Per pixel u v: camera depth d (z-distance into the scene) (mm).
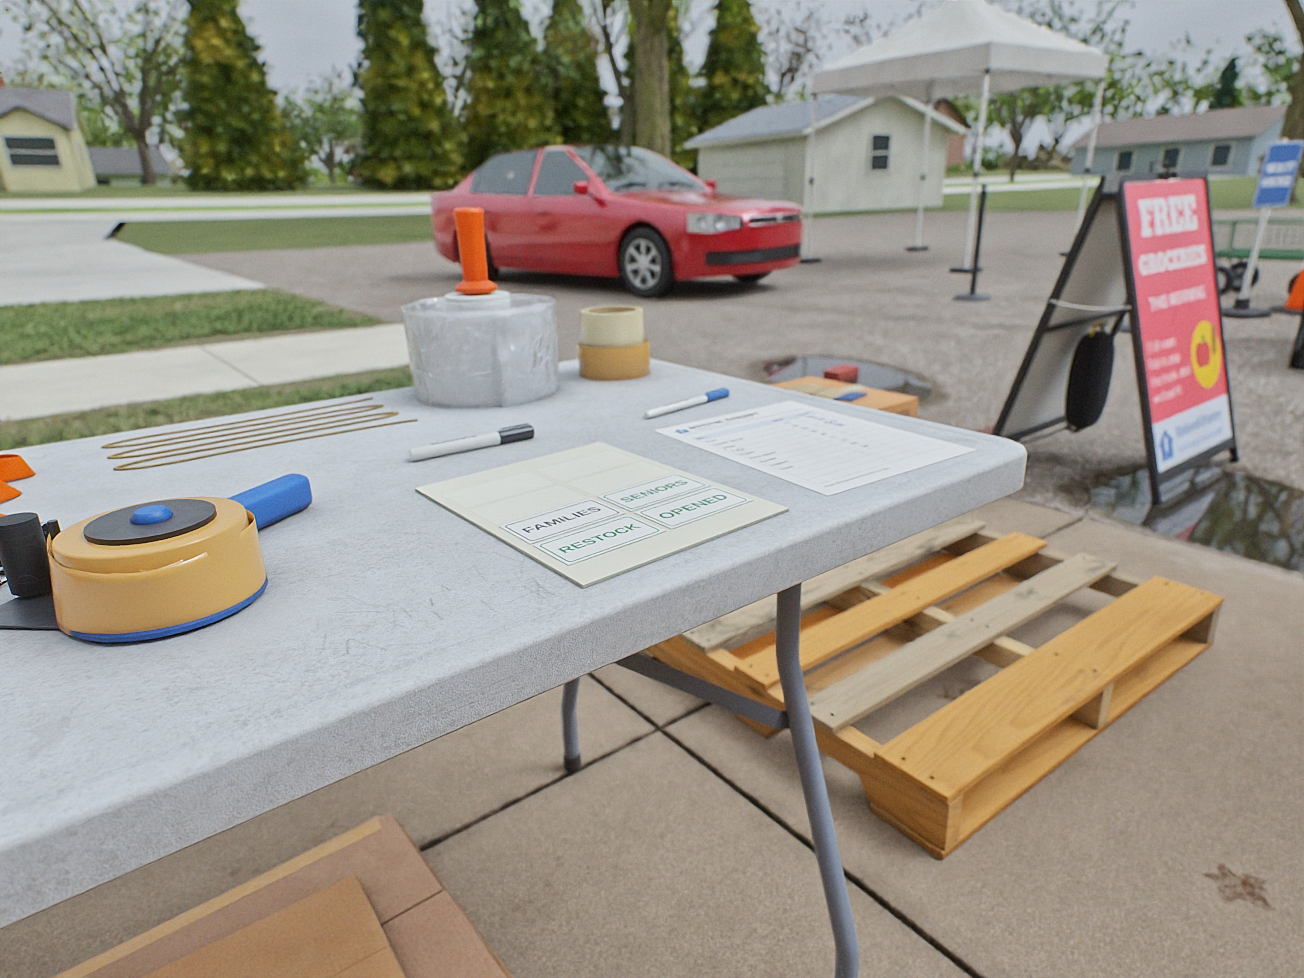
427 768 1543
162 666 504
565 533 672
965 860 1306
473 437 903
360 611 562
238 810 433
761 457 854
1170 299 2742
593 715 1681
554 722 1663
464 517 713
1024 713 1457
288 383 4729
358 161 48209
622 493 755
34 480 845
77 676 497
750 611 1824
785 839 1354
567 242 8511
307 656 509
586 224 8260
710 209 7432
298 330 6561
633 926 1204
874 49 9988
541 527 683
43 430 3873
